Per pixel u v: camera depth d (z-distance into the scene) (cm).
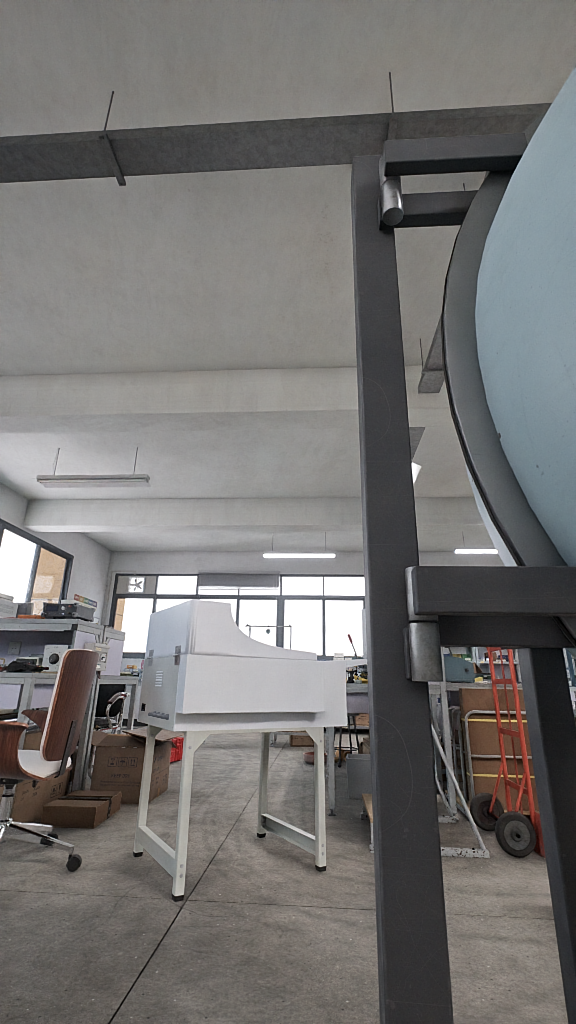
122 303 333.8
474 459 47.3
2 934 155.6
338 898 186.6
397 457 51.1
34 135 210.0
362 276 59.7
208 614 212.3
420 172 60.2
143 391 401.2
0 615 338.0
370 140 204.2
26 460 578.4
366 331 56.9
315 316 342.1
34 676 269.2
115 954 145.6
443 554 933.7
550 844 52.5
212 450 543.9
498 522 45.4
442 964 36.6
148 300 330.7
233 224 274.5
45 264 303.6
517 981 136.3
